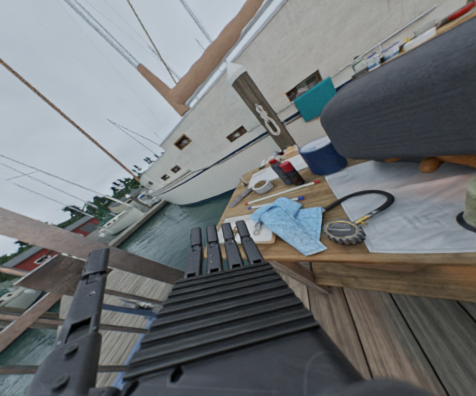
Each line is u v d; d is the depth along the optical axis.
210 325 0.057
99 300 0.085
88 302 0.083
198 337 0.052
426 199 0.271
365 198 0.348
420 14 1.326
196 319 0.062
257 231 0.481
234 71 1.536
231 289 0.079
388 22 1.396
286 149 2.008
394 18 1.372
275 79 1.928
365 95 0.226
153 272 0.638
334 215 0.361
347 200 0.371
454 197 0.249
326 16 1.450
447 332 0.490
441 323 0.509
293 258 0.331
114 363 1.195
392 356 0.512
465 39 0.144
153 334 0.057
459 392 0.410
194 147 3.153
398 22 1.384
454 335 0.479
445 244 0.210
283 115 2.247
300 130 2.365
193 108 2.483
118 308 0.895
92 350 0.059
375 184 0.364
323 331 0.053
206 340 0.051
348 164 0.494
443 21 1.138
